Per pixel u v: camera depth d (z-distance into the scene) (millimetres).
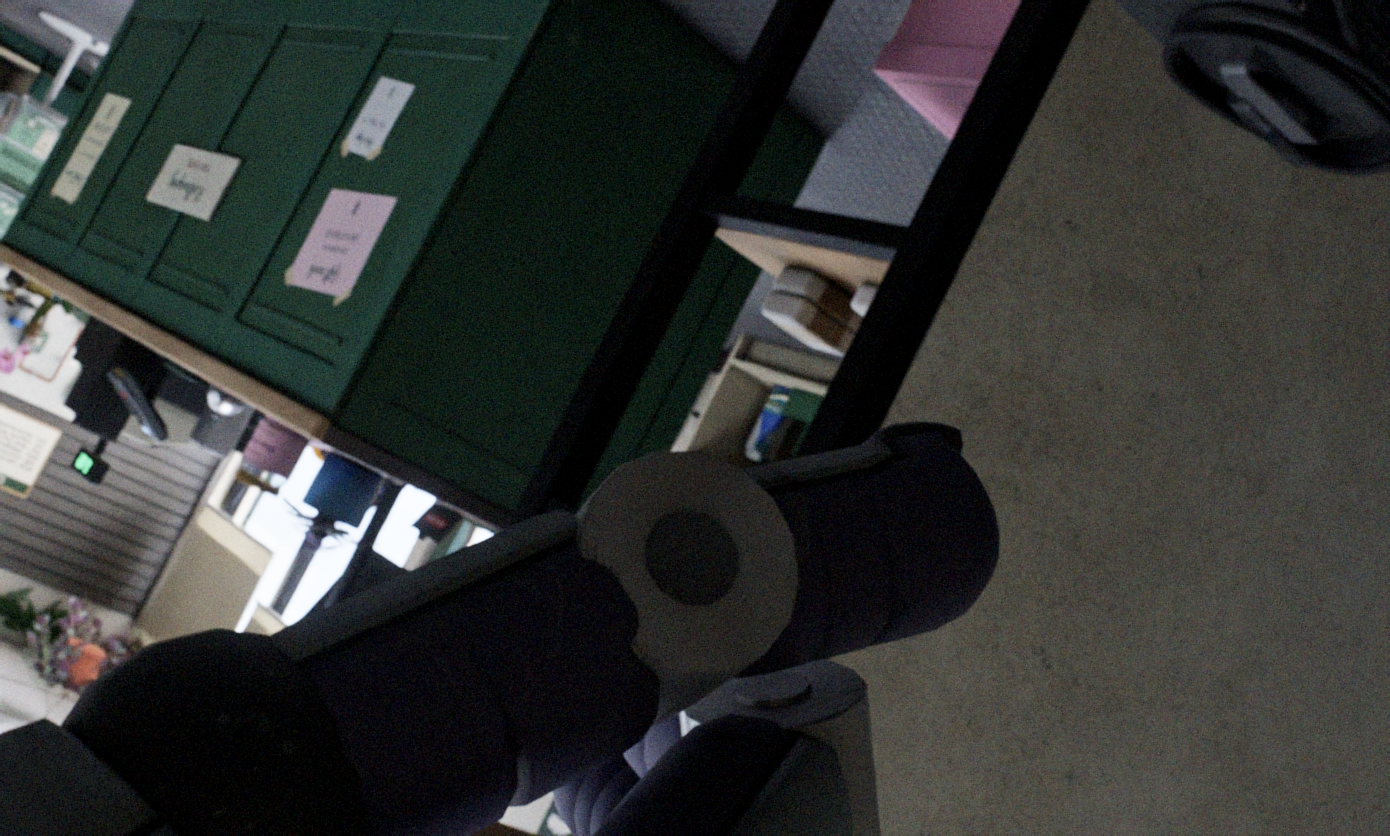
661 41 2805
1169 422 1587
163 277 3373
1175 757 1705
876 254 1440
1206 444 1628
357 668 104
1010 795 1560
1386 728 1946
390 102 2943
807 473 124
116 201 3796
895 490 125
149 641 8685
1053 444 1494
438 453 2714
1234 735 1761
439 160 2711
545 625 109
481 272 2697
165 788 96
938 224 1360
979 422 1431
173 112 3782
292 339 2814
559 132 2729
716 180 1632
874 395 1350
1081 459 1521
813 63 2698
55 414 8459
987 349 1419
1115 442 1545
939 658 1463
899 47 1662
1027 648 1531
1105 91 1440
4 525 8414
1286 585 1761
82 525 8648
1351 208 1691
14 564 8483
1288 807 1854
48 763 95
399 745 103
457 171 2633
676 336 2955
